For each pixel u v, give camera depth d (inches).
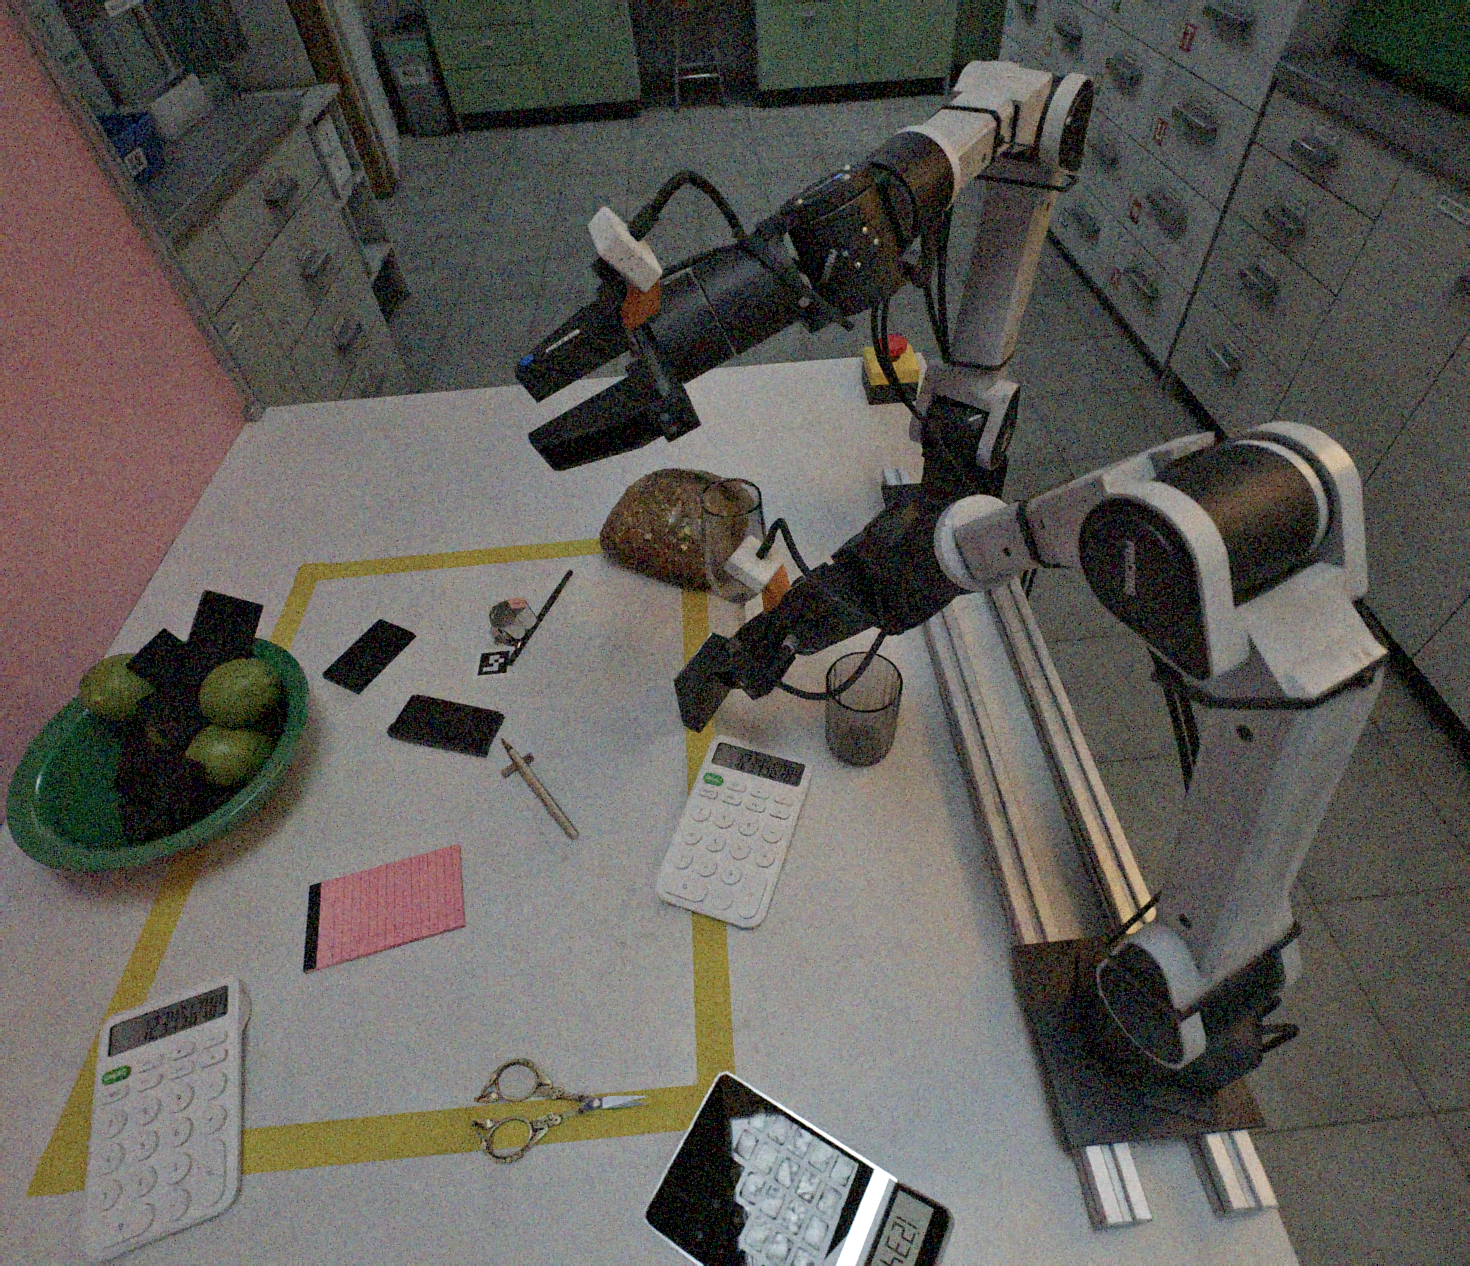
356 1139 21.75
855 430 42.80
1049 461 90.53
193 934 25.80
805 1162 20.70
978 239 27.44
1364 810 60.60
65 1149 21.86
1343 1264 43.00
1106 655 71.65
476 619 34.70
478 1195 20.81
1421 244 60.40
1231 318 83.32
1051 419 95.90
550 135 174.28
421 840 27.75
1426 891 56.29
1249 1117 20.08
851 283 18.37
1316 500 12.04
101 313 35.75
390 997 24.25
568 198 149.26
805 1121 21.32
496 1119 21.95
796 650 25.16
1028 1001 22.16
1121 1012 17.96
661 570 35.33
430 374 108.89
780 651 24.25
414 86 170.26
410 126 176.43
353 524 39.35
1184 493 11.71
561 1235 20.18
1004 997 23.56
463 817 28.29
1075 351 105.93
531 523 38.82
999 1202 20.27
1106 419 95.47
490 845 27.52
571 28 164.85
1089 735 66.13
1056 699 29.24
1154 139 93.97
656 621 34.19
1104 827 25.98
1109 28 101.49
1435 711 66.03
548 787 28.97
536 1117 21.95
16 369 31.15
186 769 27.06
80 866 24.18
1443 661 61.98
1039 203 25.85
